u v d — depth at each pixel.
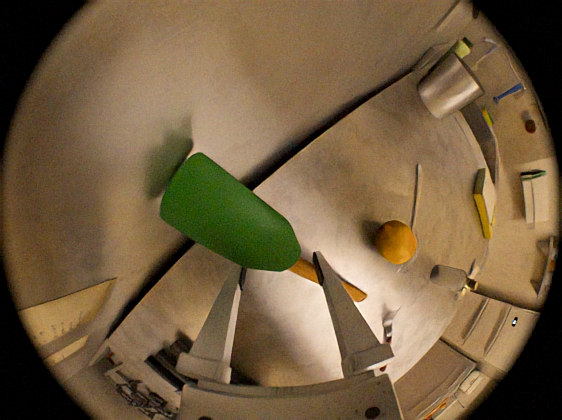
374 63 0.122
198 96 0.051
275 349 0.187
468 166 0.224
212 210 0.089
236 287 0.101
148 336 0.177
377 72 0.155
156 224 0.104
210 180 0.083
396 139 0.215
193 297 0.189
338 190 0.205
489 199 0.186
